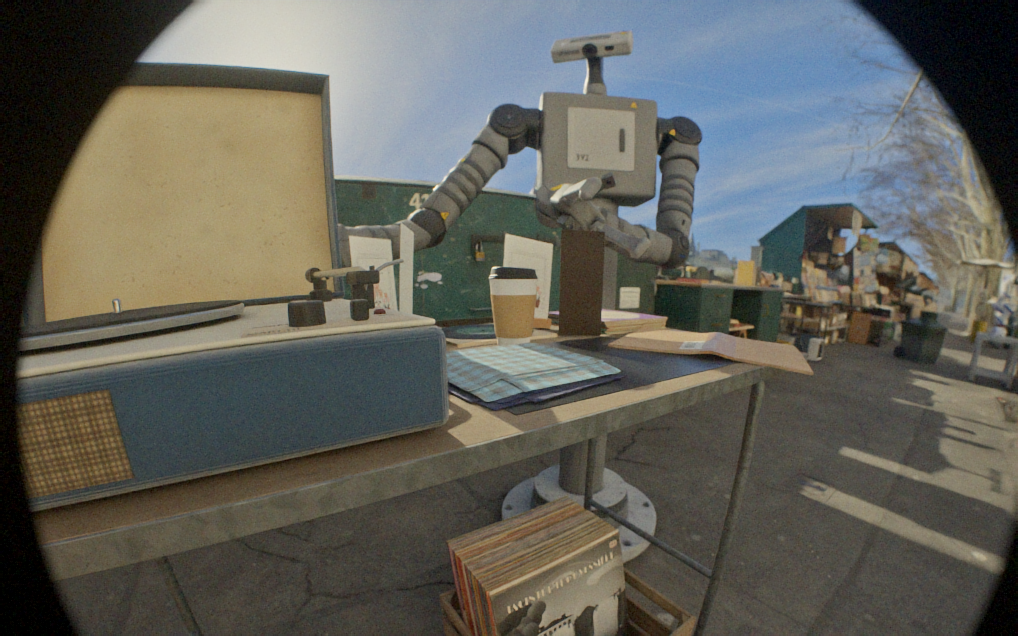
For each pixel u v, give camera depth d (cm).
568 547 76.2
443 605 76.9
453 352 44.6
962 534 110.0
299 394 19.7
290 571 106.3
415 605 98.4
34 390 12.1
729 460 181.0
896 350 468.1
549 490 130.6
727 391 42.5
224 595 93.4
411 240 50.2
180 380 16.0
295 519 19.0
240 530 17.4
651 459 183.8
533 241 70.9
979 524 113.6
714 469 172.7
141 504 16.0
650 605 98.7
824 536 120.7
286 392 19.2
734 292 336.2
